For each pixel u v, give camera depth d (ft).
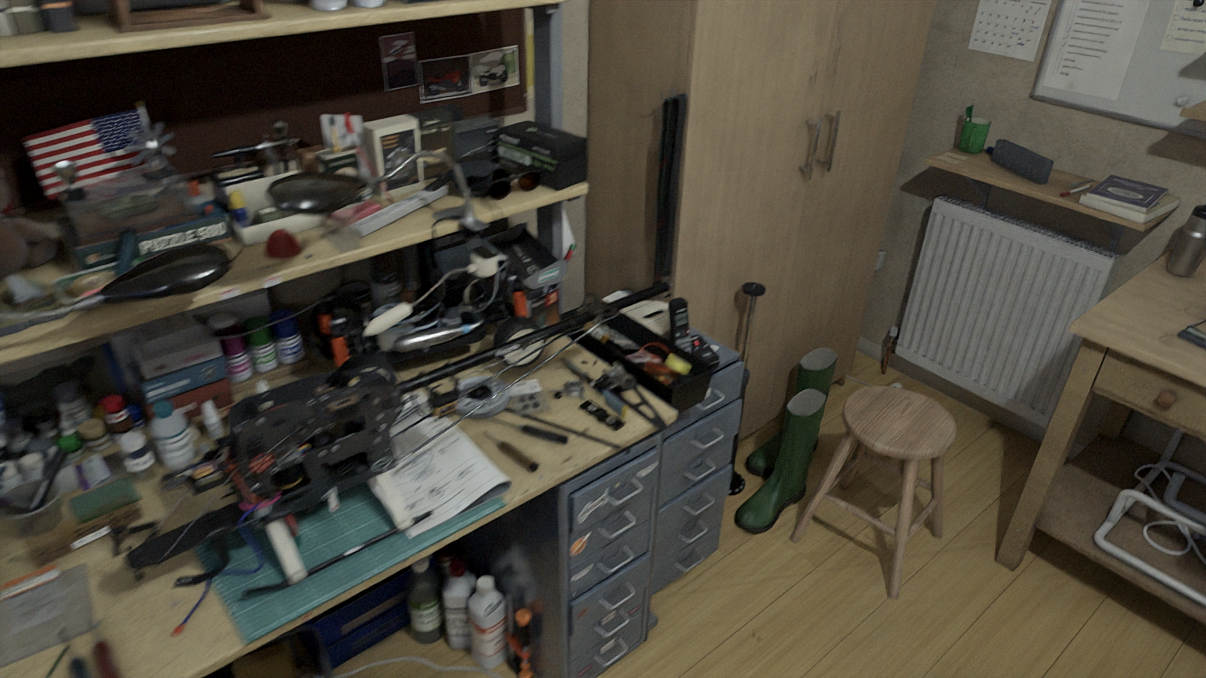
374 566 4.194
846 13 6.787
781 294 7.957
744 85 6.299
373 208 4.751
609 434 5.191
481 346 6.032
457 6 4.445
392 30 5.484
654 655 6.625
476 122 5.424
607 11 6.332
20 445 4.714
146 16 3.758
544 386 5.620
